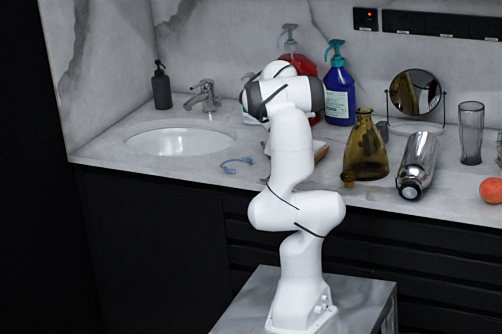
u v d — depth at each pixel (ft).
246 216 11.835
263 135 12.426
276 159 9.459
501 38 11.519
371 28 12.144
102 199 12.536
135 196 12.283
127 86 13.188
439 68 12.035
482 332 11.025
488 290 10.877
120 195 12.380
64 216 12.501
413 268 11.036
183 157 12.065
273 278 10.741
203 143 13.079
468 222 10.415
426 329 11.460
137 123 13.028
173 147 13.181
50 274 12.430
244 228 11.787
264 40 12.876
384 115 12.623
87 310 13.198
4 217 11.560
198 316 12.729
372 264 11.377
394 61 12.242
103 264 13.035
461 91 12.046
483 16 11.503
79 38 12.201
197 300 12.614
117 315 13.347
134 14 13.091
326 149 11.762
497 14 11.447
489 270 10.641
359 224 11.080
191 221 12.082
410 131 12.146
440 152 11.664
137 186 12.198
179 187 11.928
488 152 11.572
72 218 12.645
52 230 12.339
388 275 11.218
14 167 11.583
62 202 12.427
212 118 12.984
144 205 12.286
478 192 10.786
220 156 12.012
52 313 12.575
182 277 12.549
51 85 11.932
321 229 9.638
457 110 12.177
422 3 11.765
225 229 11.931
